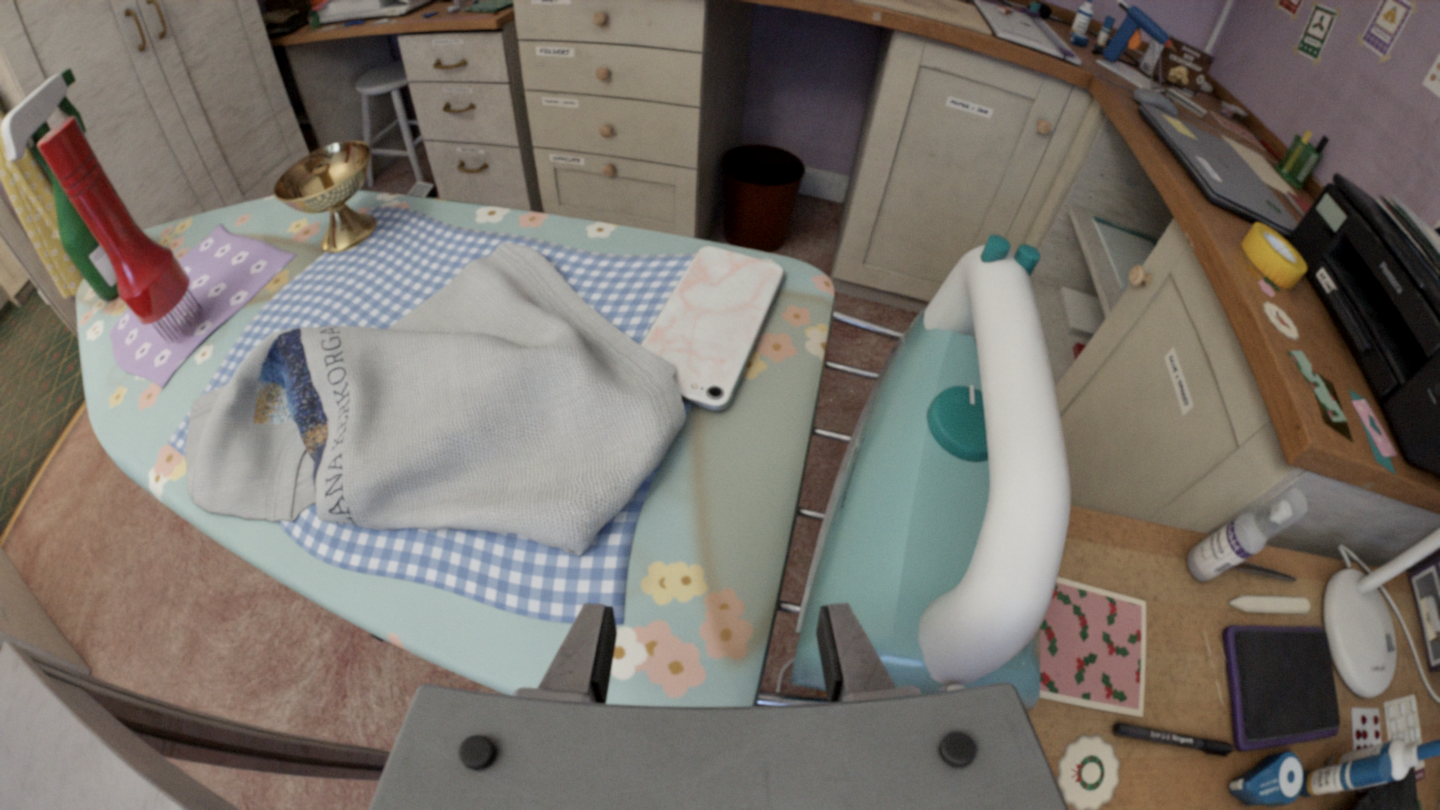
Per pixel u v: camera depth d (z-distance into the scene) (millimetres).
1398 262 375
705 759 76
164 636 834
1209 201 617
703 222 1650
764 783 73
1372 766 203
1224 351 538
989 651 163
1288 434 385
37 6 411
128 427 266
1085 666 359
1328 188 492
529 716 81
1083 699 342
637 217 1579
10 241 732
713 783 72
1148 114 777
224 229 405
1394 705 296
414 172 1852
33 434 1036
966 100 1096
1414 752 187
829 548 263
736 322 359
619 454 284
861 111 1727
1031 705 200
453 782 67
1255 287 496
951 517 229
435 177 1640
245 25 1045
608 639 130
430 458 263
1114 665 358
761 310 367
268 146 1325
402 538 257
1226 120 990
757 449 312
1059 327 1211
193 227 409
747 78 1726
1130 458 721
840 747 78
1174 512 579
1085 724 331
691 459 304
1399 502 370
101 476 1027
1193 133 752
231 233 402
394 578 244
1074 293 1255
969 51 1001
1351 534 437
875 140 1228
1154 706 336
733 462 305
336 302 354
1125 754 314
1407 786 231
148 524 987
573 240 410
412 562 250
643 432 290
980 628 163
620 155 1417
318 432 273
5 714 110
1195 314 608
